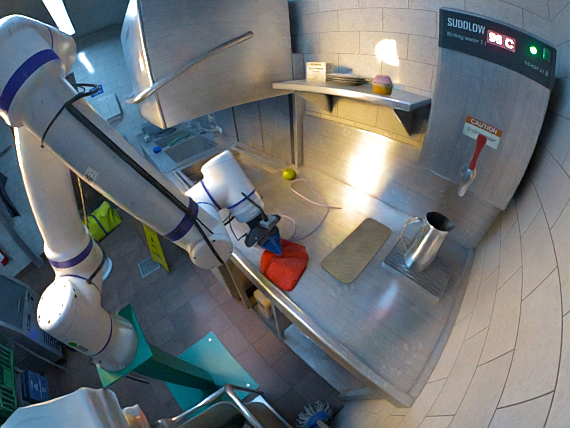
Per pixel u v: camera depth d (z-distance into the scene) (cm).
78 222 39.1
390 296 55.8
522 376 8.1
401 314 50.8
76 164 21.0
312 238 77.0
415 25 41.3
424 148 47.3
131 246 199.7
